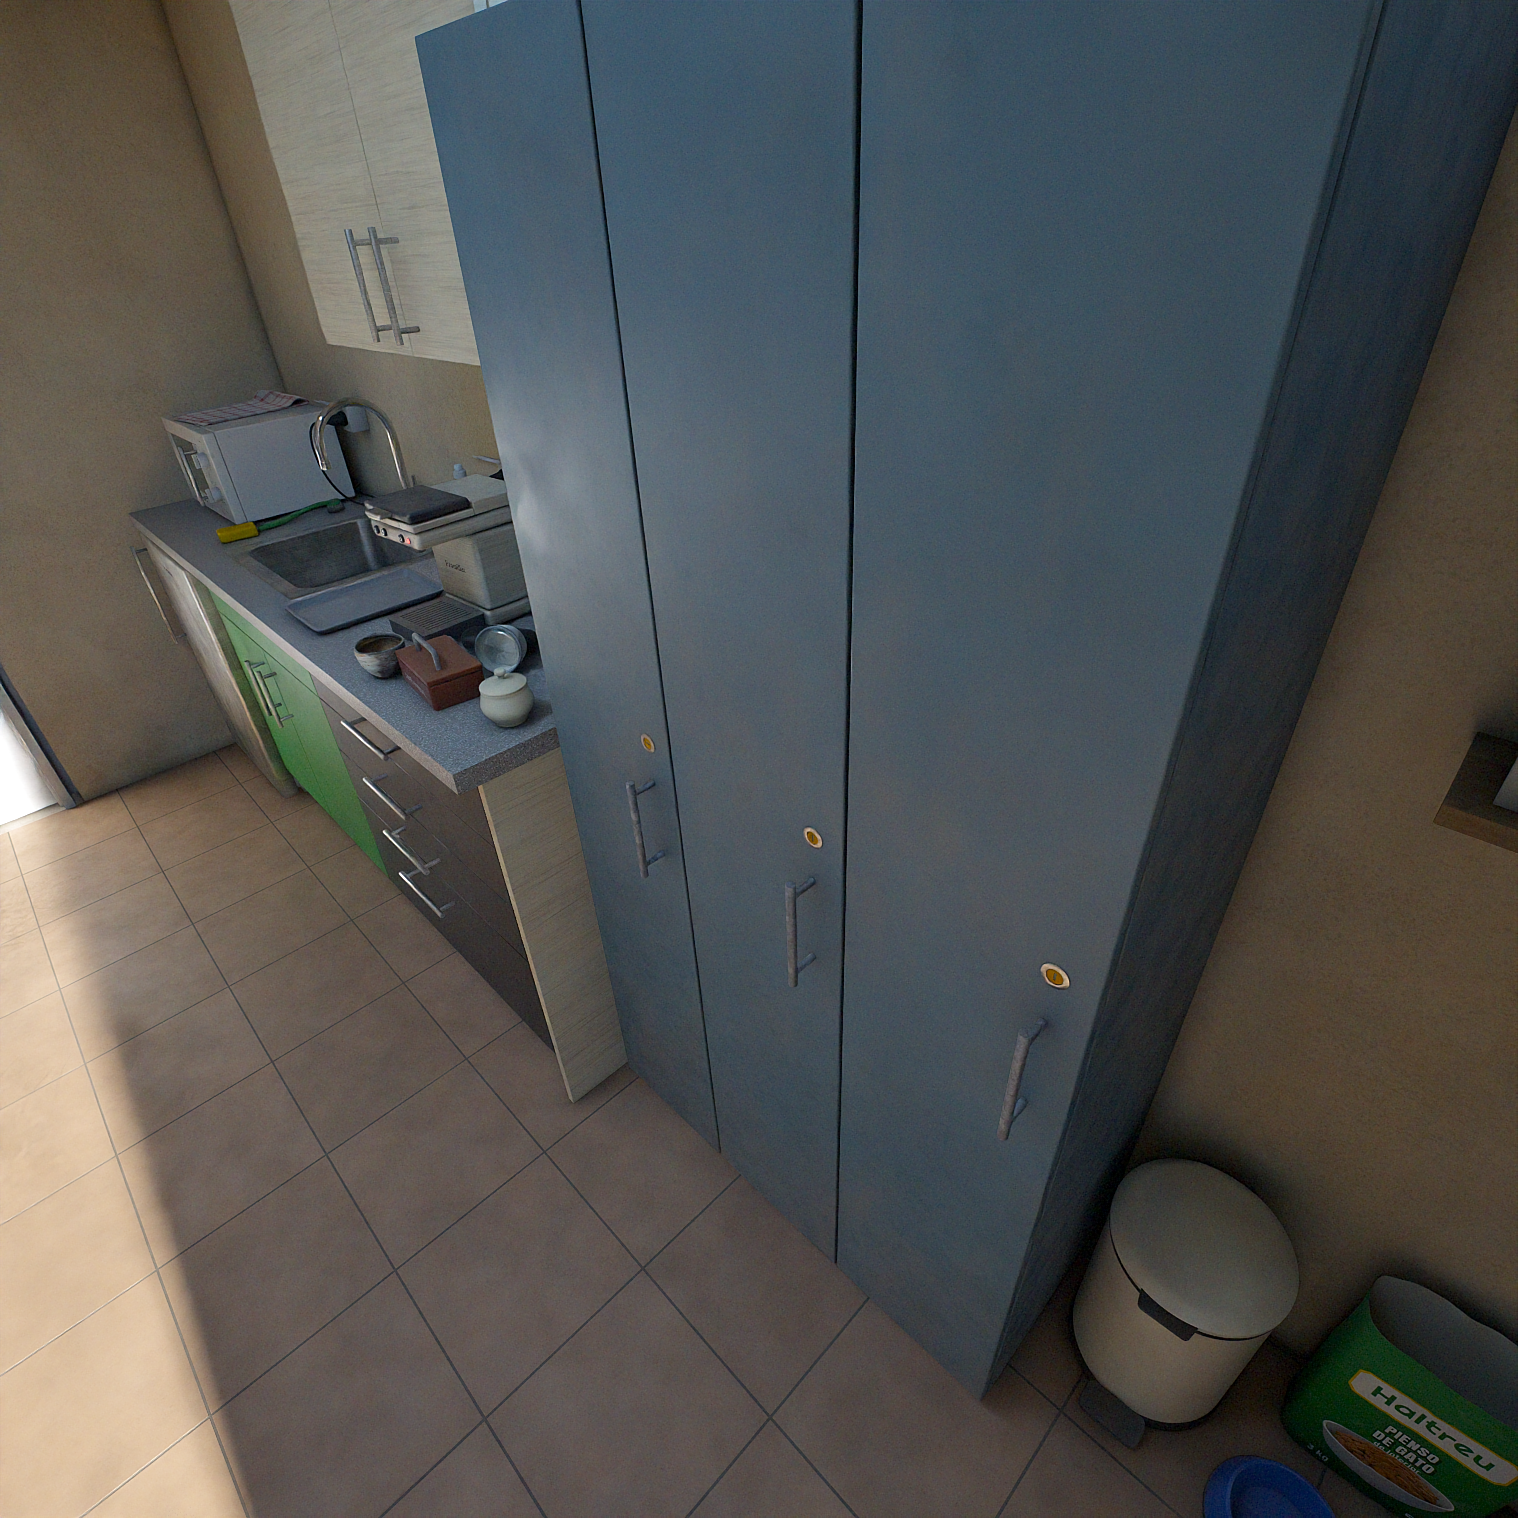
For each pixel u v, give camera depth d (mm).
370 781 1710
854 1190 1253
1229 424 467
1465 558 756
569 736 1286
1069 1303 1426
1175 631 540
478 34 765
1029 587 604
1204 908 946
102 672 2747
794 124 578
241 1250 1558
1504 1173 969
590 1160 1687
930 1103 996
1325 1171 1152
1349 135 392
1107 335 493
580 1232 1567
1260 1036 1137
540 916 1515
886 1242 1251
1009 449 569
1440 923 907
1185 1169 1236
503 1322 1440
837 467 684
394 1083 1858
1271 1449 1238
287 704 2204
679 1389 1346
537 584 1148
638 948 1459
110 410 2506
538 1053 1910
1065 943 728
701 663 945
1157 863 675
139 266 2425
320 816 2717
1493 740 791
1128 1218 1183
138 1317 1462
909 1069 997
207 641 2500
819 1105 1213
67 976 2166
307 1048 1946
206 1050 1951
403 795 1709
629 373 819
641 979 1514
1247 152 408
